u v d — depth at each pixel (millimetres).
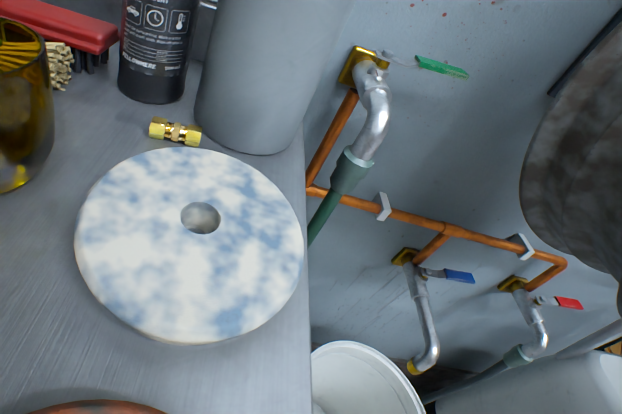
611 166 240
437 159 483
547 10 346
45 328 146
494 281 665
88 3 363
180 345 159
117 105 287
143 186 194
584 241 294
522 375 660
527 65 385
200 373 153
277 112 267
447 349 877
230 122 273
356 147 318
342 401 828
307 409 155
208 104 279
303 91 265
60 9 298
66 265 171
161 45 267
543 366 633
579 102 254
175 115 302
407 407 672
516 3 344
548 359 639
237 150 288
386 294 718
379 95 312
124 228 169
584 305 706
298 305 197
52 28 281
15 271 159
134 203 183
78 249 155
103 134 254
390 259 638
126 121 274
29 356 135
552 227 327
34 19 278
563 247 365
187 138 267
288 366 168
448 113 435
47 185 203
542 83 398
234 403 148
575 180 264
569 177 269
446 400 816
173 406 139
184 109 314
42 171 210
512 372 689
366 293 720
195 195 202
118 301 141
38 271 163
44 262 168
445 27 367
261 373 161
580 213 276
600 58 236
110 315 159
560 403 577
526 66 386
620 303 239
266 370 163
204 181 213
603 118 237
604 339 561
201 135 292
